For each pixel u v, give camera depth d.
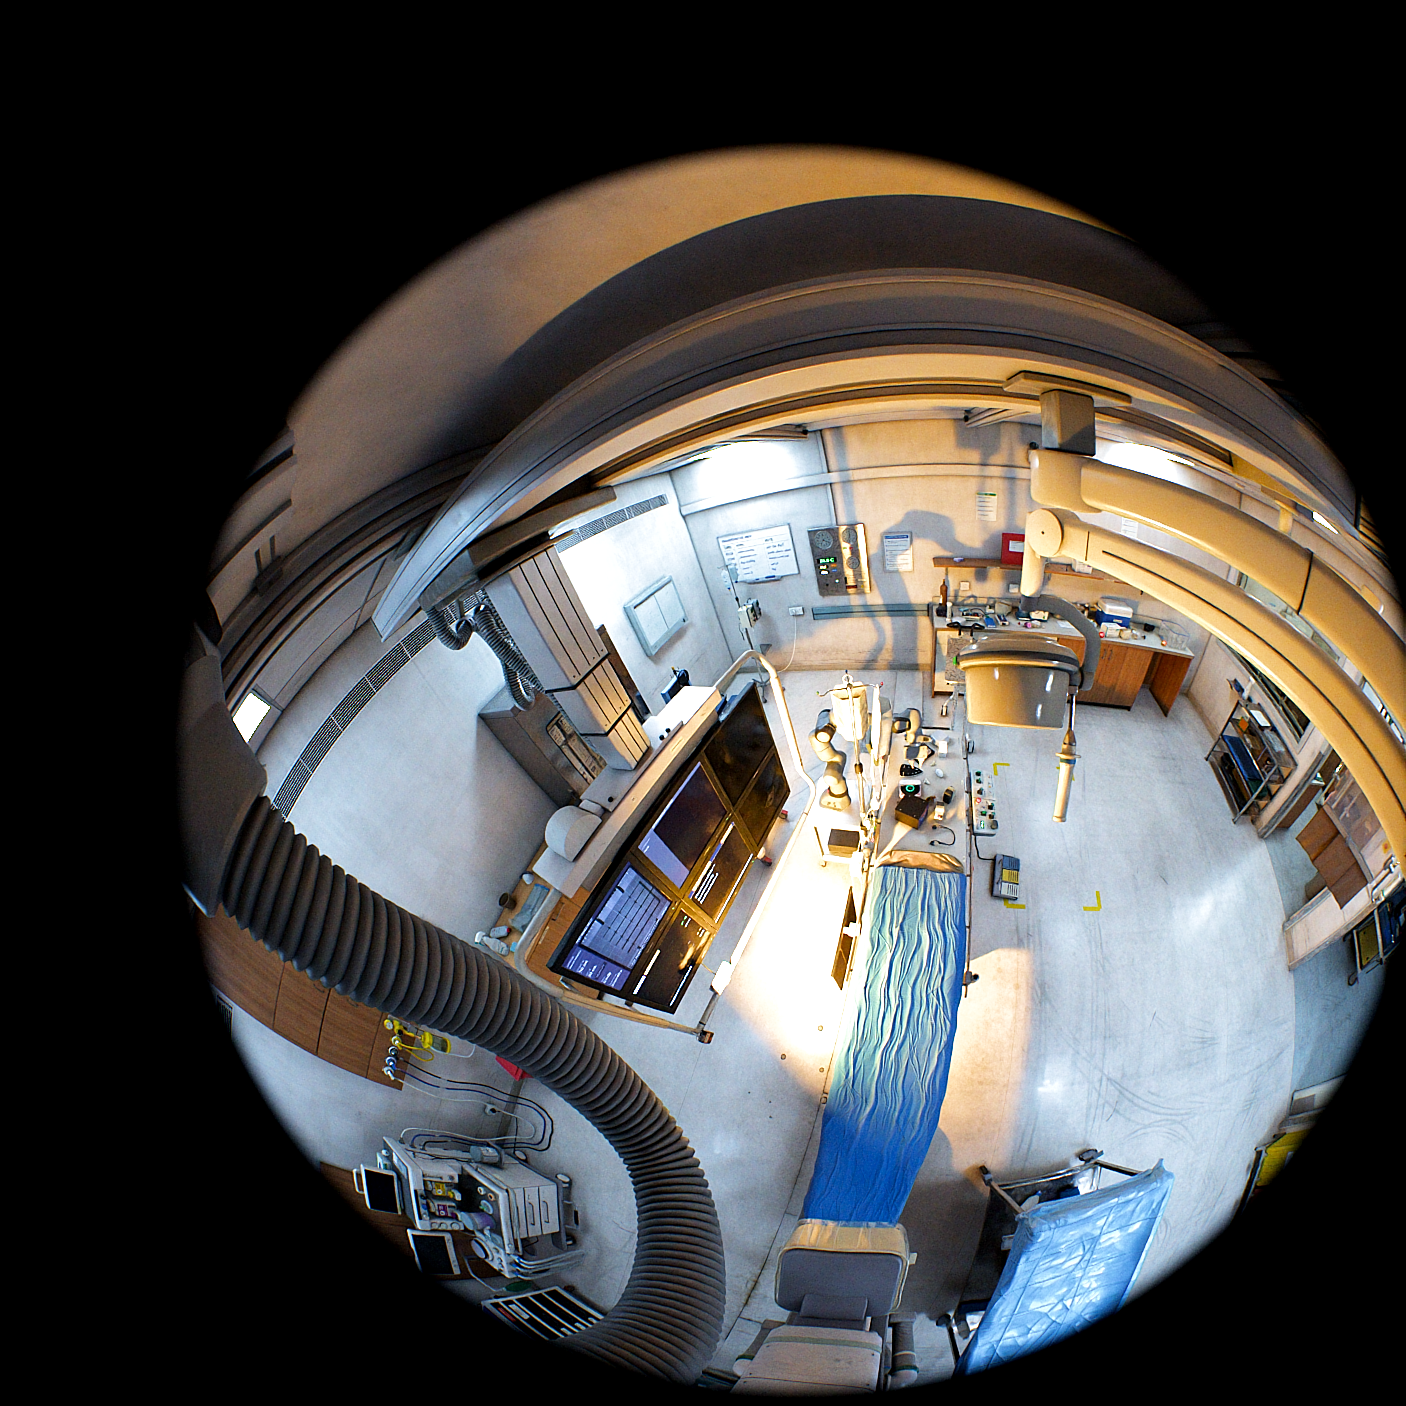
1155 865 2.061
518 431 0.245
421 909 1.393
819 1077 1.787
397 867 1.270
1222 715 2.398
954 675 2.710
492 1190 0.612
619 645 3.006
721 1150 1.497
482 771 1.883
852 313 0.143
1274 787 1.515
